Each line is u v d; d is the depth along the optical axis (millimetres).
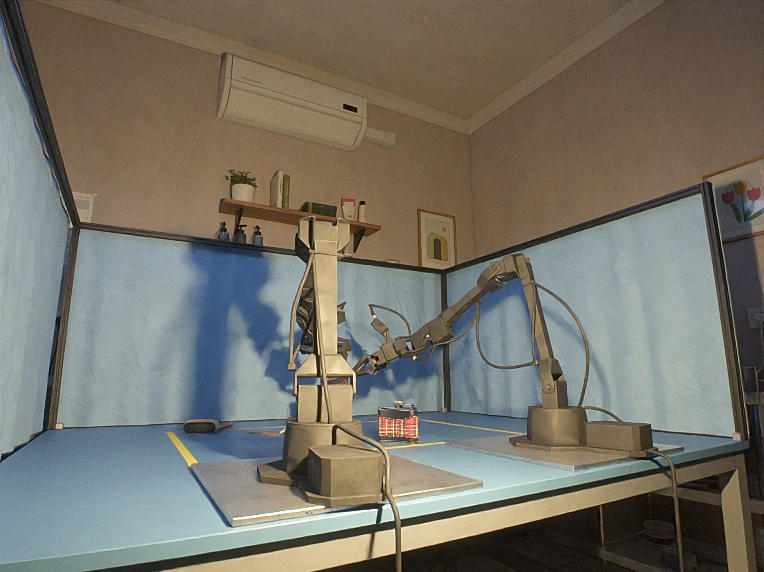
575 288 1543
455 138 3205
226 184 2330
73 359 1413
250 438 1194
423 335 1228
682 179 1933
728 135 1783
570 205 2443
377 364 1178
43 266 1109
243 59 2285
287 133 2526
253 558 489
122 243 1541
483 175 3096
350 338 1902
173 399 1544
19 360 947
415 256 2850
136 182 2115
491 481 699
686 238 1239
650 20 2115
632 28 2197
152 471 770
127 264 1541
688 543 1610
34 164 906
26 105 786
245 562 485
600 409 974
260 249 1751
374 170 2808
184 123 2275
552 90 2622
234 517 493
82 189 1997
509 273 1095
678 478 900
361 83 2788
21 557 391
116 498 596
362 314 1956
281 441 1141
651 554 1639
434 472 726
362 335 1939
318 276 801
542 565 1501
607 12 2221
